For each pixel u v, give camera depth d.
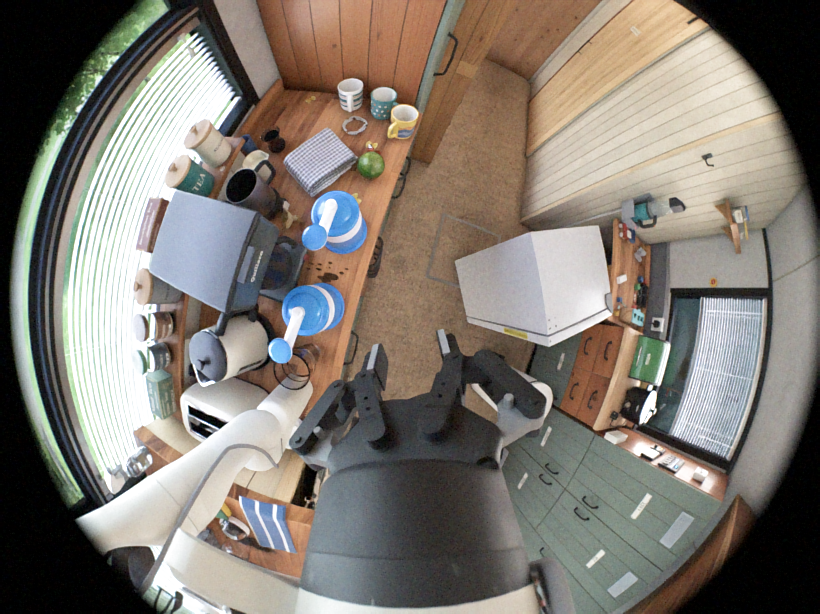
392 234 1.520
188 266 0.255
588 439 0.899
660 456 0.517
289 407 0.416
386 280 1.519
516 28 1.084
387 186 0.622
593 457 0.808
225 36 0.161
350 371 1.483
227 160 0.404
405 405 0.112
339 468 0.079
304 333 0.438
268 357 0.554
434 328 1.586
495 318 1.189
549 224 1.538
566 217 1.340
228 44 0.191
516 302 0.962
